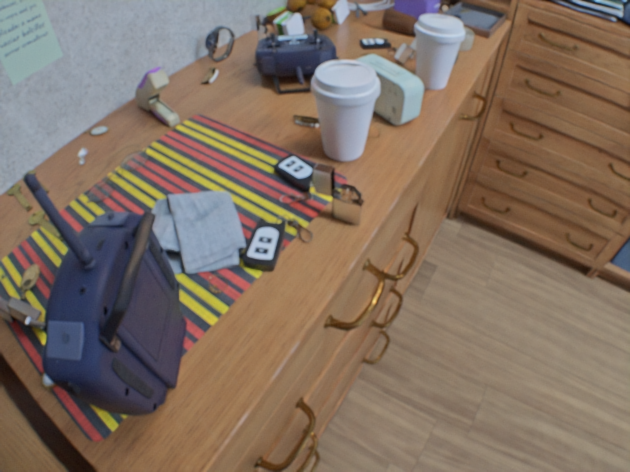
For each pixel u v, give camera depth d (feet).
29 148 1.821
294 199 1.637
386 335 3.604
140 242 0.783
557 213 4.343
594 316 4.328
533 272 4.826
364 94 1.489
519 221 4.802
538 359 4.029
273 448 1.861
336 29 2.920
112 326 0.711
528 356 4.065
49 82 1.766
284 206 1.611
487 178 4.636
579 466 3.187
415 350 4.204
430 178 2.585
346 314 1.964
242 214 1.587
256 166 1.786
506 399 3.760
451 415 3.699
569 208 4.194
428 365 4.080
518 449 3.395
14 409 1.419
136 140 1.980
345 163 1.791
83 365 0.700
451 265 4.951
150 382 0.962
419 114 2.062
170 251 1.449
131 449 0.986
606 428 3.402
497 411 3.684
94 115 2.120
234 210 1.541
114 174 1.792
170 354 1.076
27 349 1.179
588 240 4.324
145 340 0.918
